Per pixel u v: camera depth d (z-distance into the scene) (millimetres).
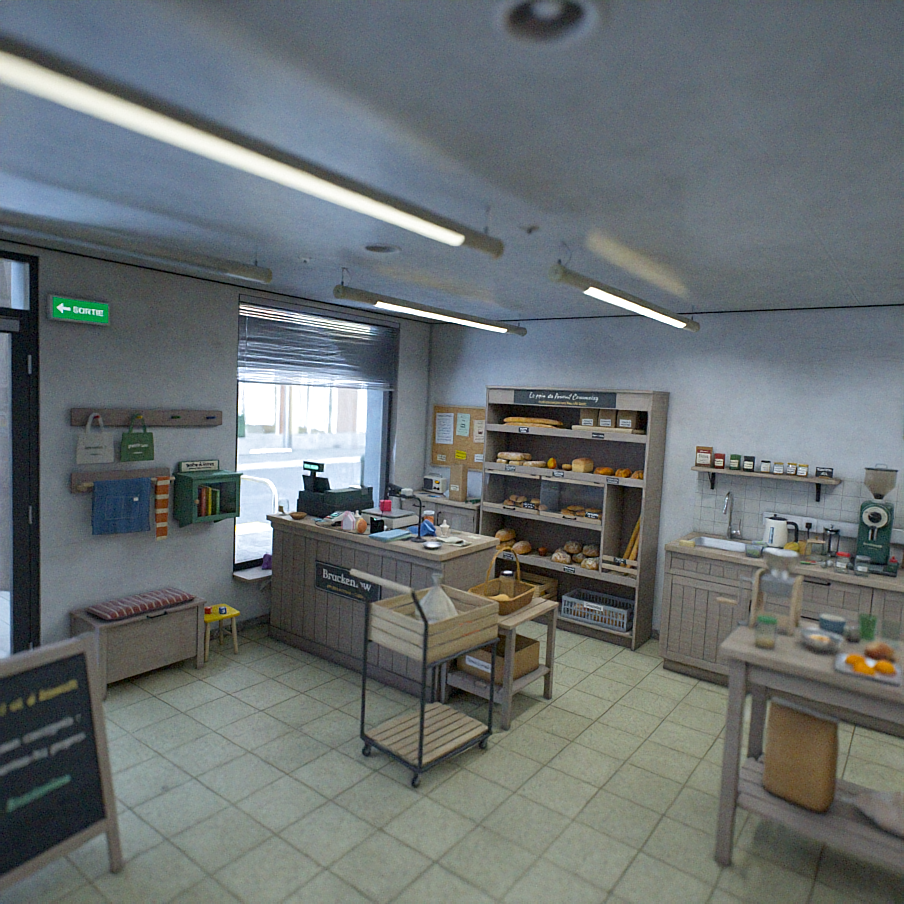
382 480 6140
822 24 1207
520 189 2221
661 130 1697
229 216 2752
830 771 2530
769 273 3365
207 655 4291
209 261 3040
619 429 4897
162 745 3277
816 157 1827
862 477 4253
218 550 4661
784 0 1142
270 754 3241
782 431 4527
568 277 2935
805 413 4438
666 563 4437
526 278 3812
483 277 3845
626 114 1614
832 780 2552
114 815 2433
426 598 3296
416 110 1647
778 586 2761
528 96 1543
